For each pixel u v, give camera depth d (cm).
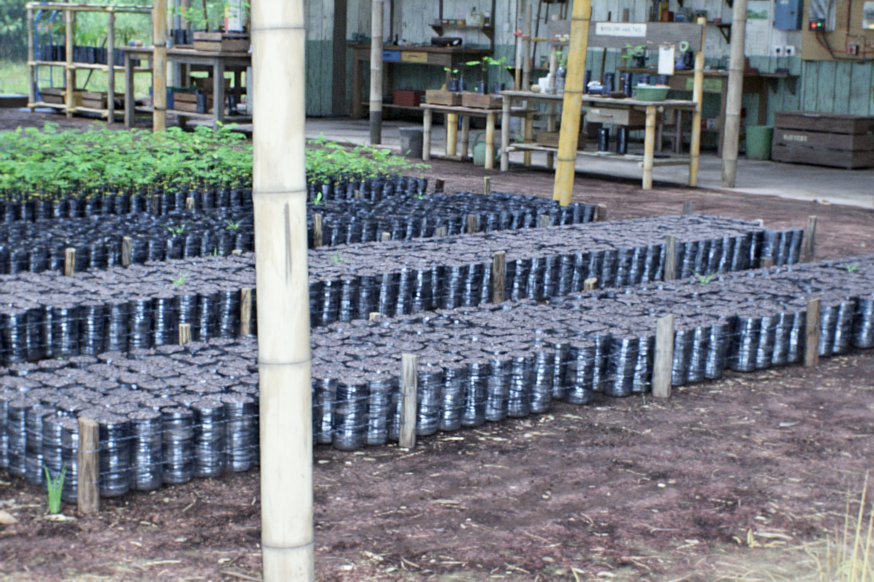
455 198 882.9
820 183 1215.2
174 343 551.1
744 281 616.0
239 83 1979.9
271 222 288.8
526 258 656.8
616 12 1581.9
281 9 282.1
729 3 1470.3
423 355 465.1
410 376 428.4
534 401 471.8
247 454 402.2
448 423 448.5
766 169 1323.6
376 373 436.9
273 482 297.2
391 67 1839.8
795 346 554.2
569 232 744.0
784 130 1381.4
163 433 389.0
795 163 1392.1
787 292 592.8
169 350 458.9
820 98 1409.8
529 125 1283.5
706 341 519.3
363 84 1854.4
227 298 560.9
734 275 629.2
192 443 391.5
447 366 448.0
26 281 573.0
